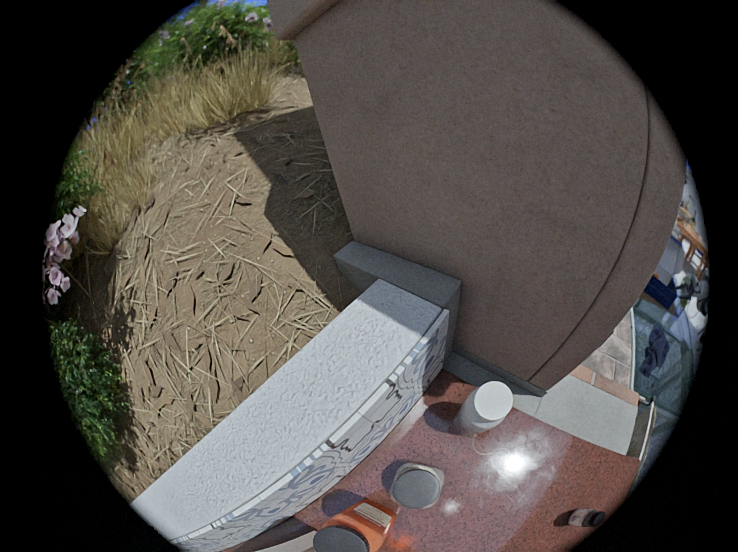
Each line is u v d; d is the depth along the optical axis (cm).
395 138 26.2
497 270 28.9
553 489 16.3
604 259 14.8
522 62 8.8
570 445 22.1
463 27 8.9
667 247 32.8
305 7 10.6
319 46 19.1
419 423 38.5
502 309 32.5
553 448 23.8
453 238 31.5
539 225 20.0
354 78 21.9
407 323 31.7
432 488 21.5
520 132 14.9
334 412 23.5
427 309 32.8
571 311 21.9
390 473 31.1
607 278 15.6
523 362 35.5
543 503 14.8
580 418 27.3
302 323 44.2
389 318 33.1
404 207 34.5
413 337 29.7
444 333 34.7
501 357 40.0
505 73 11.1
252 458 18.7
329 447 20.2
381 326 32.3
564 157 13.0
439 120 20.3
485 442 31.3
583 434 23.8
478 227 27.0
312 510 25.0
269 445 20.4
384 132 26.6
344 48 18.0
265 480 16.3
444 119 19.8
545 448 24.8
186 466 15.3
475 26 8.1
